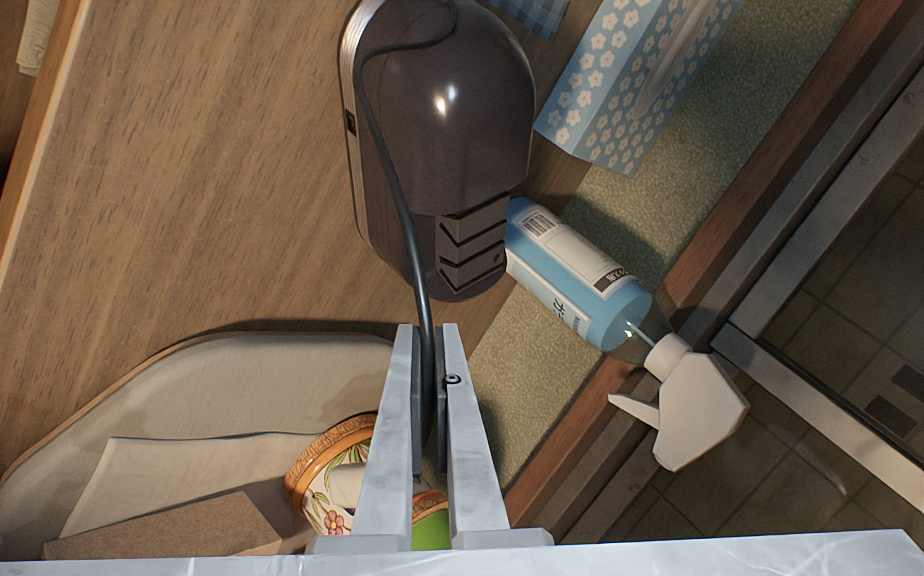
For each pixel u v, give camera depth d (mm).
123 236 353
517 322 692
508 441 691
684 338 578
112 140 318
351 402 546
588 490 653
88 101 299
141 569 62
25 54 712
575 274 515
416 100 325
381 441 112
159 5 294
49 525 404
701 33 523
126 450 406
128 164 330
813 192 525
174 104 327
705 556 64
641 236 612
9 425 378
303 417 514
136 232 357
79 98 296
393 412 121
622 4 480
